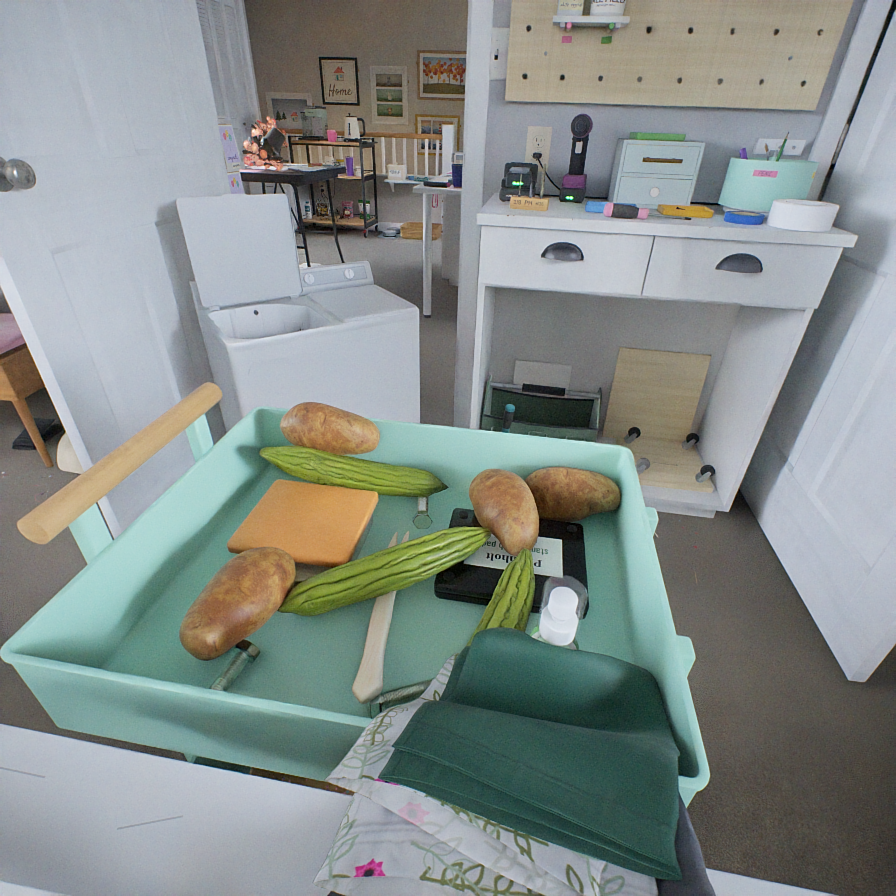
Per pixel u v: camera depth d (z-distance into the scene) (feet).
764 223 3.938
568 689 1.027
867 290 4.008
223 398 5.091
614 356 5.783
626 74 4.393
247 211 4.629
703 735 3.457
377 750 0.833
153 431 1.386
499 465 1.847
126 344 4.425
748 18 4.080
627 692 1.048
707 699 3.677
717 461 5.416
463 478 1.905
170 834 0.708
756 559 4.901
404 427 1.826
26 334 3.574
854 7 4.034
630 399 5.925
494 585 1.455
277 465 1.687
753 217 3.816
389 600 1.403
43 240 3.549
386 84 19.321
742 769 3.280
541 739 0.845
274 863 0.684
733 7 4.060
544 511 1.717
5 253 3.295
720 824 3.016
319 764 1.030
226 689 1.212
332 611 1.439
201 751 1.089
